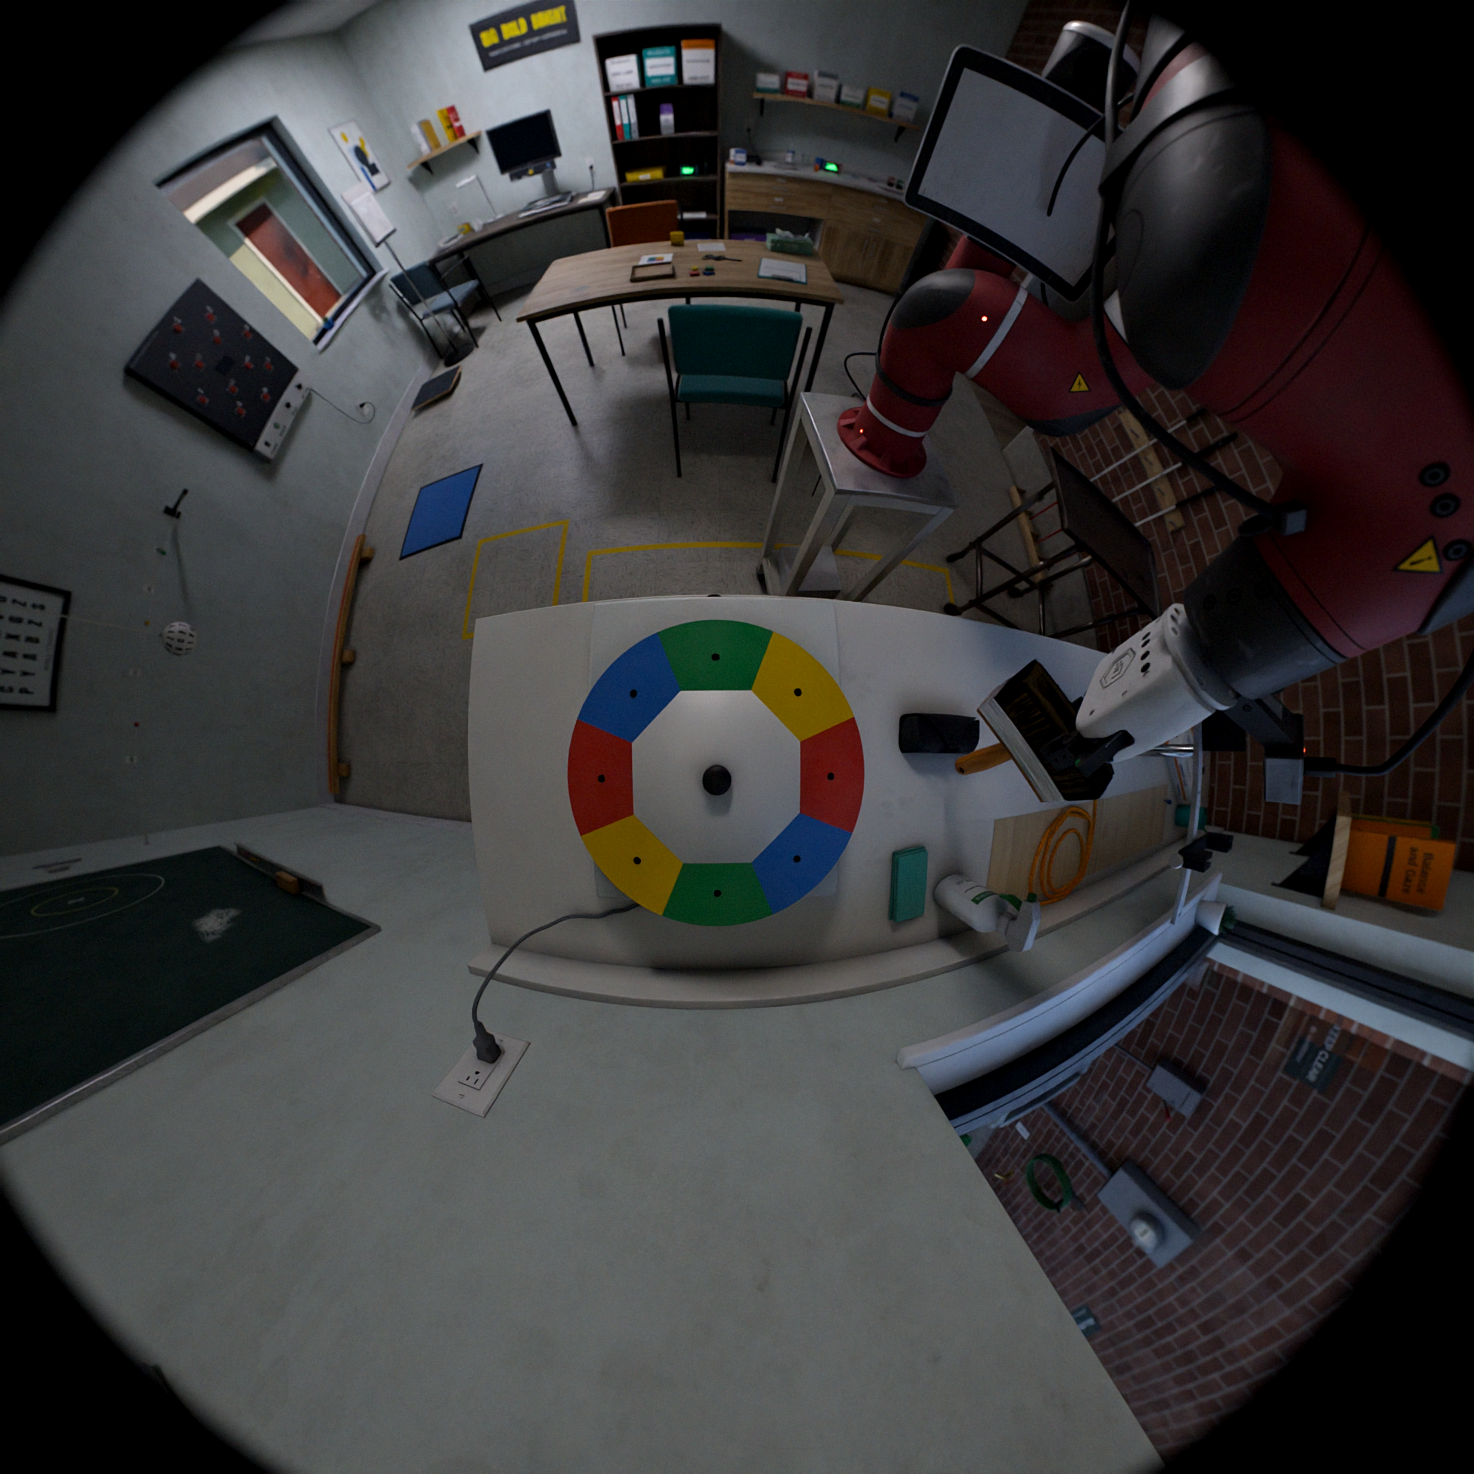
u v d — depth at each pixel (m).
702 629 0.369
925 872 0.469
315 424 0.728
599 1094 0.248
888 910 0.491
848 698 0.491
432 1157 0.117
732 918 0.369
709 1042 0.345
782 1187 0.146
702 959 0.491
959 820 0.491
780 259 0.651
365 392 0.943
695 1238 0.104
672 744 0.369
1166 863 0.417
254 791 0.822
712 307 0.536
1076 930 0.385
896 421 0.377
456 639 1.391
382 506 1.391
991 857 0.490
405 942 0.435
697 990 0.435
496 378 1.391
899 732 0.489
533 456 1.391
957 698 0.491
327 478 0.973
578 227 0.961
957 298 0.133
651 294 0.675
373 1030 0.225
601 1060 0.300
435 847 1.005
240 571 0.620
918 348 0.226
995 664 0.491
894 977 0.415
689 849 0.369
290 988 0.205
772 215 0.962
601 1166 0.162
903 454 0.442
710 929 0.491
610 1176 0.153
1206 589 0.053
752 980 0.458
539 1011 0.368
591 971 0.464
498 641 0.491
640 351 1.391
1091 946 0.326
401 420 1.345
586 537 1.391
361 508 1.315
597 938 0.491
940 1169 0.126
